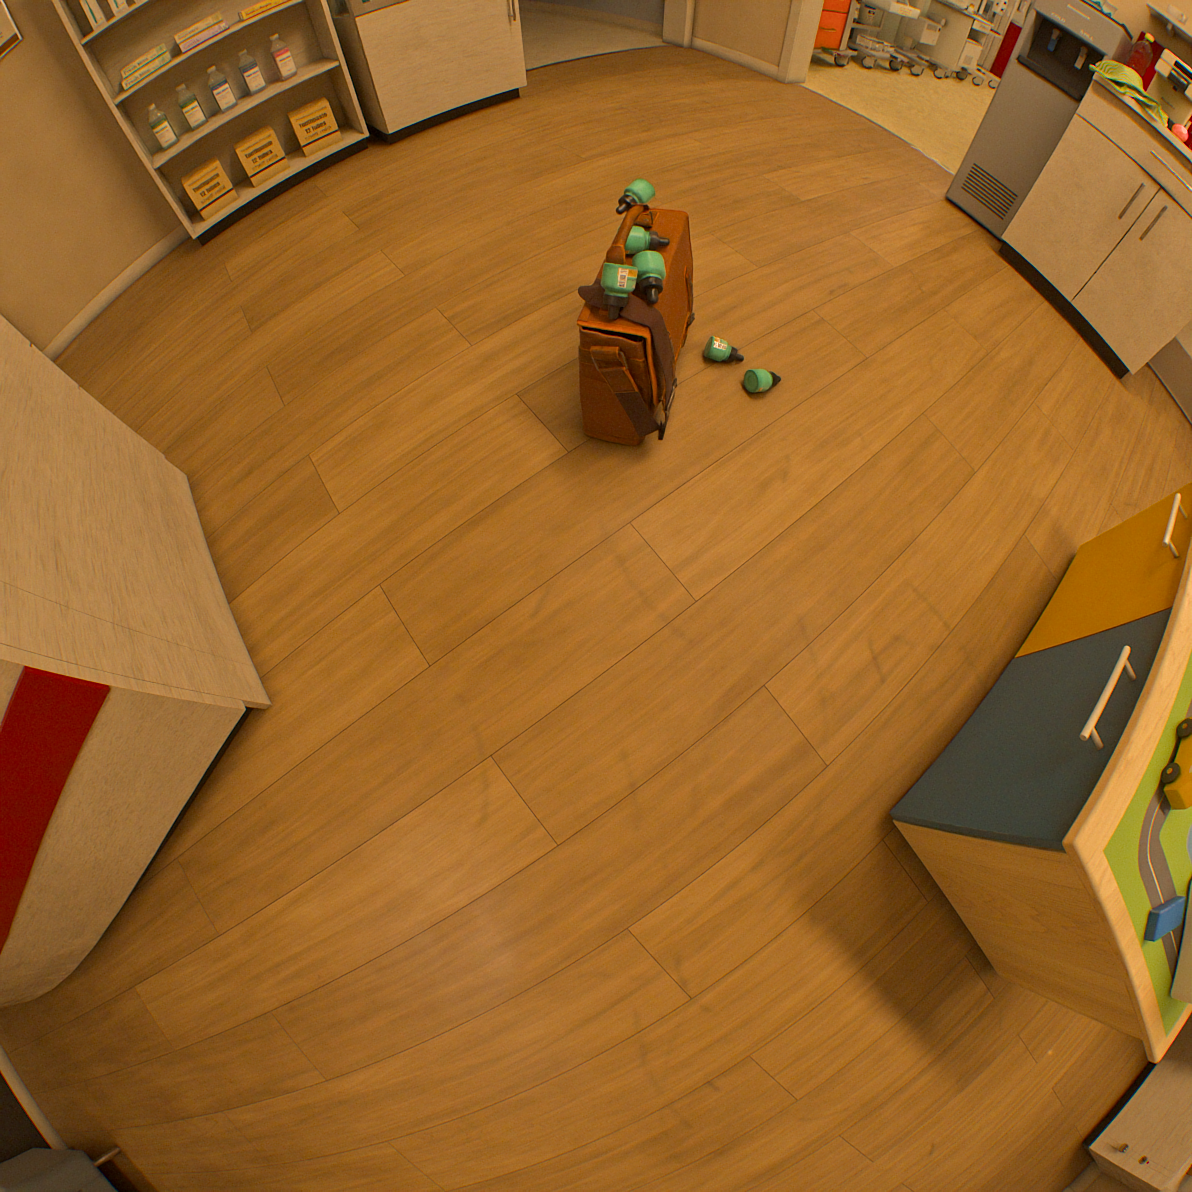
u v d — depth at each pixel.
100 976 0.640
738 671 0.871
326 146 1.358
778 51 1.527
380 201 1.313
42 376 0.509
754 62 1.676
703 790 0.815
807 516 0.952
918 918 0.721
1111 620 0.573
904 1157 0.514
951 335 1.110
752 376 0.998
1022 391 1.062
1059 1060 0.534
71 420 0.581
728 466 0.984
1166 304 0.745
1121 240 0.818
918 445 1.001
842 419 1.018
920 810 0.678
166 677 0.589
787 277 1.153
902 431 1.011
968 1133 0.507
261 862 0.772
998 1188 0.385
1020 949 0.518
